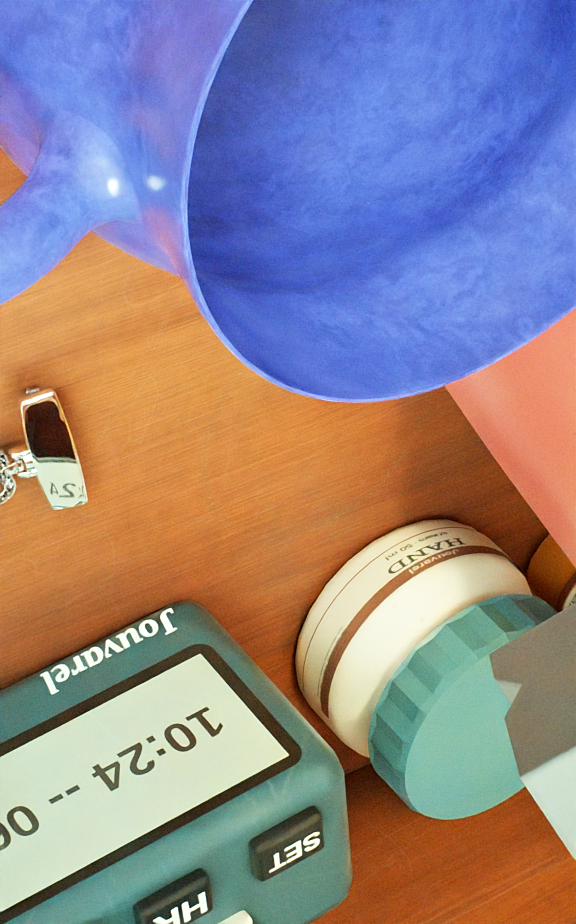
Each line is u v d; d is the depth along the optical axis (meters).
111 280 0.484
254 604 0.566
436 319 0.376
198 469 0.529
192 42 0.312
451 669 0.548
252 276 0.386
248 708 0.515
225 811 0.496
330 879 0.523
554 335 0.465
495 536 0.604
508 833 0.615
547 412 0.467
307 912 0.525
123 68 0.330
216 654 0.527
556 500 0.472
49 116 0.344
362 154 0.412
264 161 0.417
